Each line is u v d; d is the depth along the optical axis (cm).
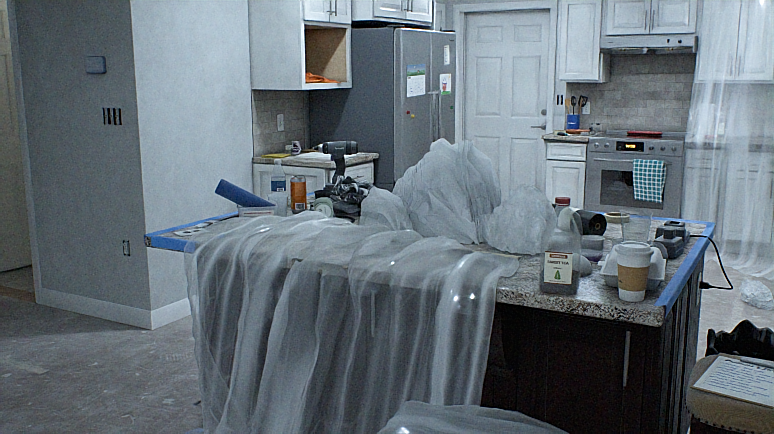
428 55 540.7
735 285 521.7
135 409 335.8
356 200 303.0
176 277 453.6
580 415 222.2
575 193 655.5
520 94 740.6
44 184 466.7
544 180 669.0
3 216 557.5
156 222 435.5
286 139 535.8
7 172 556.6
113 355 399.4
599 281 209.9
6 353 402.6
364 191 306.4
